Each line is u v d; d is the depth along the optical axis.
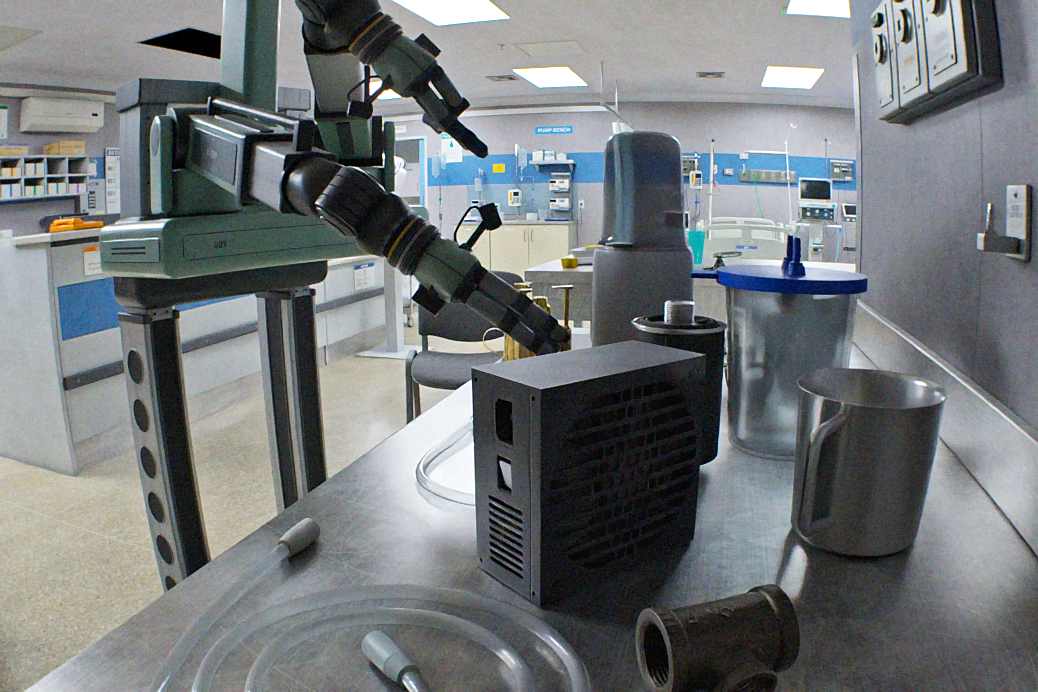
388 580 0.414
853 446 0.400
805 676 0.301
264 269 1.363
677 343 0.548
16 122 4.918
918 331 0.777
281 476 1.590
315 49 0.802
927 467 0.400
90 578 1.951
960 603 0.340
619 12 5.000
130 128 1.151
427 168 9.937
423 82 0.721
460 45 6.160
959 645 0.300
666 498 0.433
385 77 0.729
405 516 0.508
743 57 6.346
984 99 0.518
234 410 3.945
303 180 0.753
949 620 0.325
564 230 8.985
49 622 1.661
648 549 0.431
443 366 2.888
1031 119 0.421
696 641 0.283
